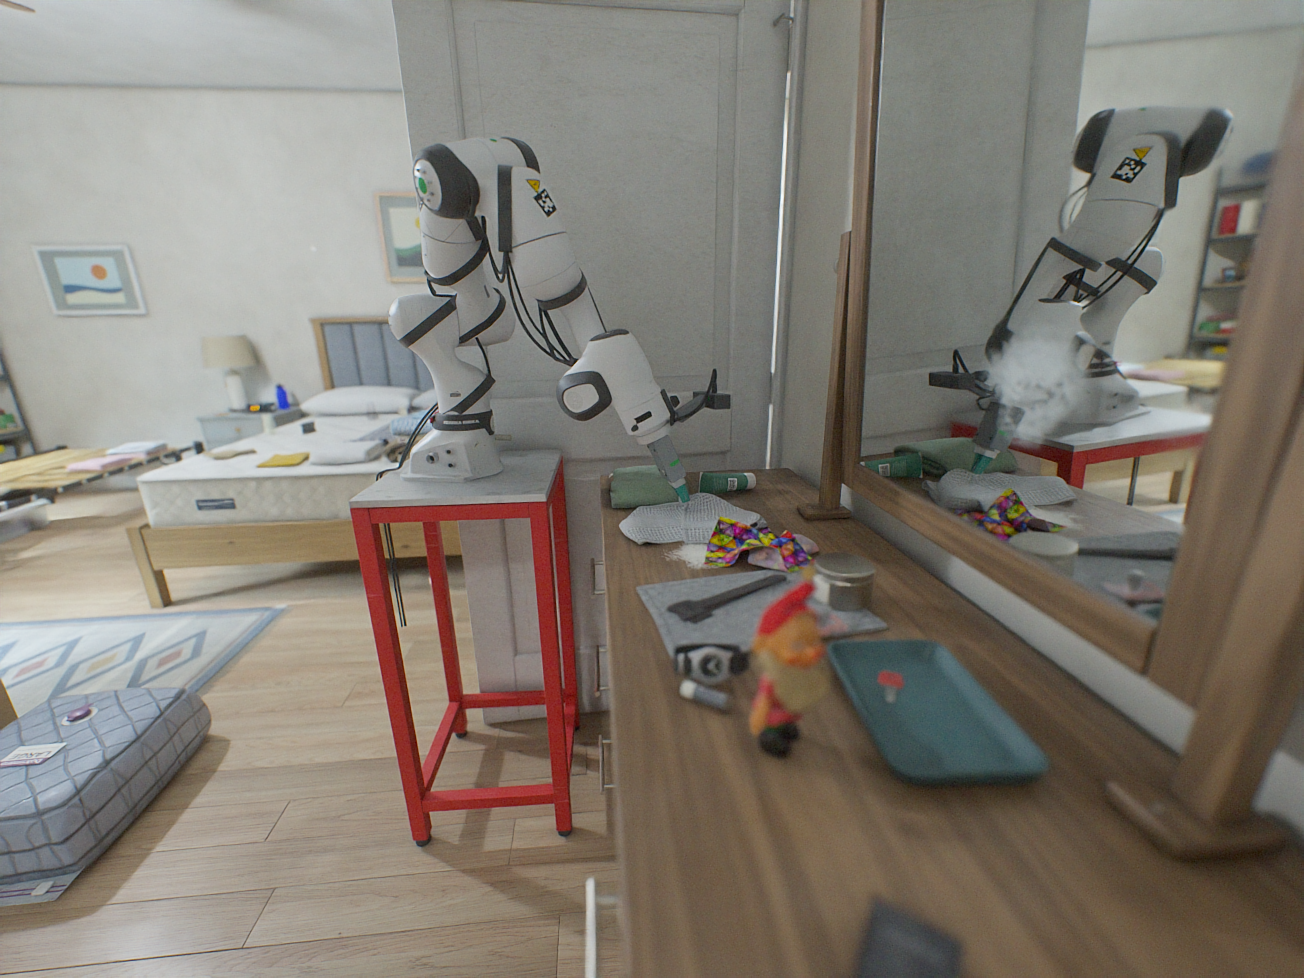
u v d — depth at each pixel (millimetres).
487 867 1299
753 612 710
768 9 1281
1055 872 378
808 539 882
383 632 1170
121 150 3724
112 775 1369
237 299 4060
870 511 1037
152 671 2052
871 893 366
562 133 1298
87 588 2726
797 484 1263
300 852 1344
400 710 1231
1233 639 374
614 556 894
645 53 1274
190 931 1172
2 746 1412
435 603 1560
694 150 1349
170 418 4264
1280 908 353
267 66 3376
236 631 2312
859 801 436
